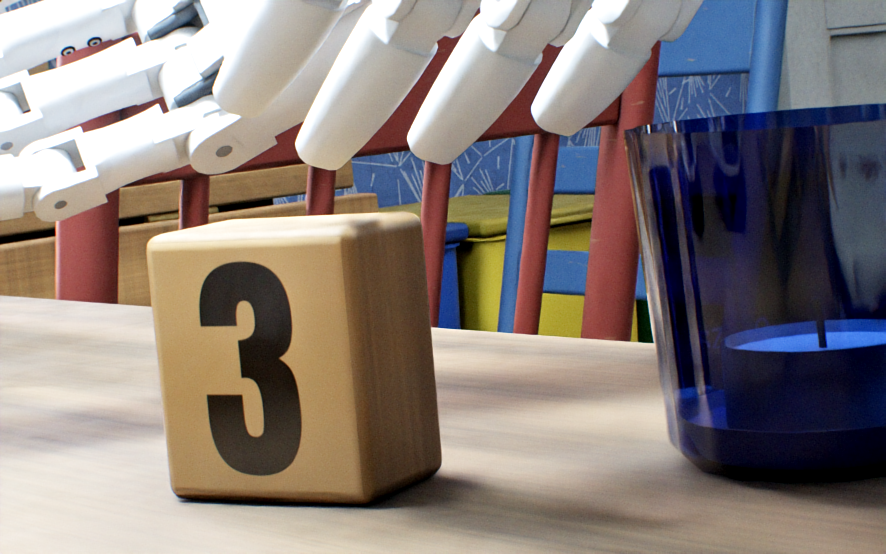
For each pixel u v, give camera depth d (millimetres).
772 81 1967
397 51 370
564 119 396
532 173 1166
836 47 3463
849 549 326
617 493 381
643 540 344
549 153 1160
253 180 1598
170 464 406
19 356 640
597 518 363
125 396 544
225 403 397
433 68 1088
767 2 1969
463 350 573
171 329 401
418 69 375
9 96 486
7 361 630
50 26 493
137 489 422
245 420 396
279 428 392
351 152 388
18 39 491
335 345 384
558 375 518
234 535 374
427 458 404
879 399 380
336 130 382
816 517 349
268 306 390
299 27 361
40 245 1454
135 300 1503
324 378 386
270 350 391
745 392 388
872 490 364
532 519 367
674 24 383
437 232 1122
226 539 371
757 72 1969
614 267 1208
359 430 385
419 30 369
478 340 589
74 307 761
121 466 448
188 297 398
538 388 501
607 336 1219
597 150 2153
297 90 471
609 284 1211
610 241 1204
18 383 583
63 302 781
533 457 420
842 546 328
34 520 400
